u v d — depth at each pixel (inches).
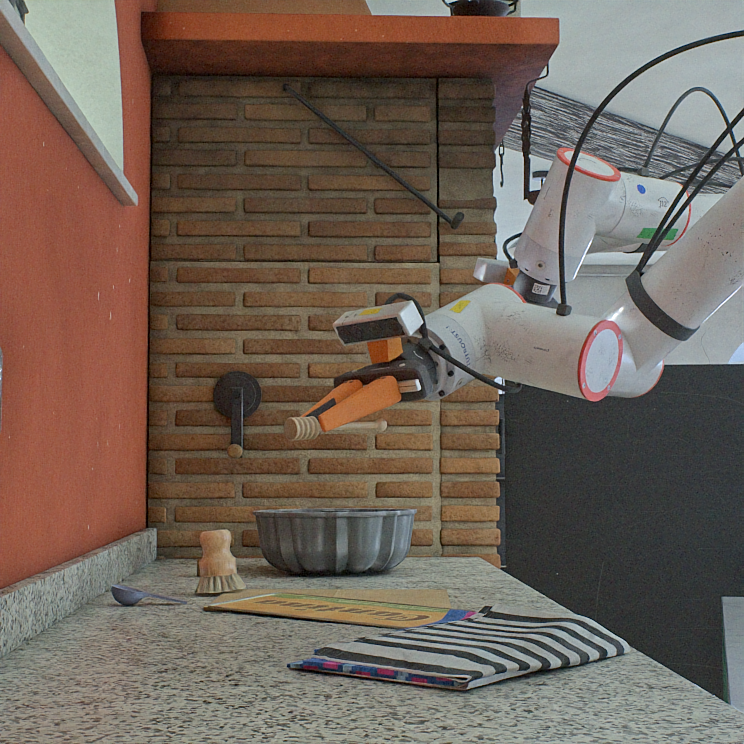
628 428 95.00
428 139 92.03
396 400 44.35
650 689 38.29
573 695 37.35
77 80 77.30
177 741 31.37
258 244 90.98
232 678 40.35
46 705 35.99
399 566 82.03
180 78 91.80
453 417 90.64
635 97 175.12
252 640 48.77
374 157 91.02
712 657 93.11
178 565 83.13
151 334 90.21
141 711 35.10
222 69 91.20
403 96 92.20
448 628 45.42
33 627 49.55
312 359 90.63
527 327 46.80
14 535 49.80
